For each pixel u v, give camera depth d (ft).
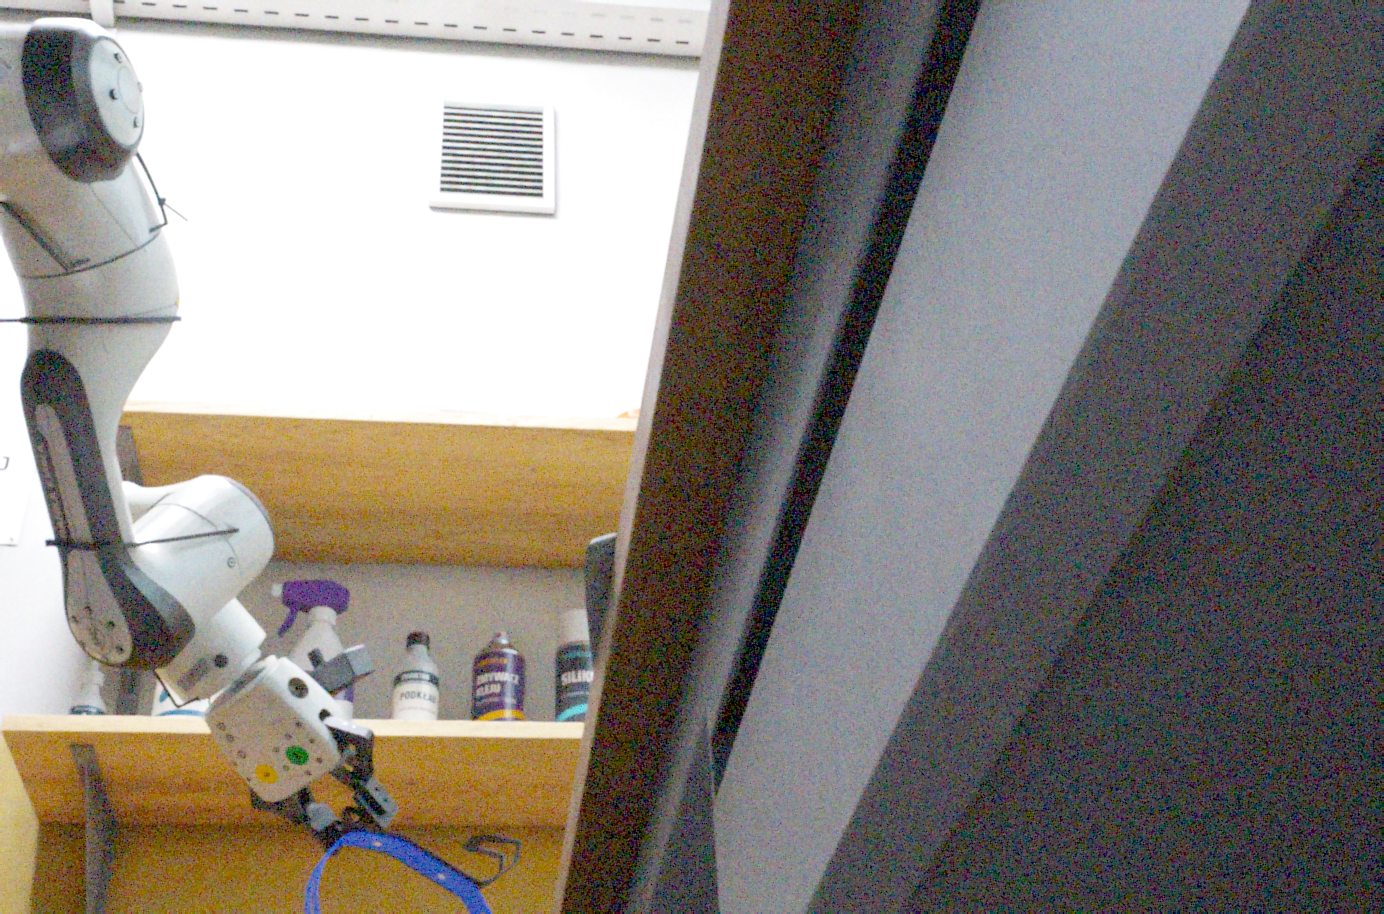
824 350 1.425
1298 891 1.544
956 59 1.221
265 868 6.664
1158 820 1.397
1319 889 1.543
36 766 6.254
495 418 6.795
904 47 1.198
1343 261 0.848
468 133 9.212
